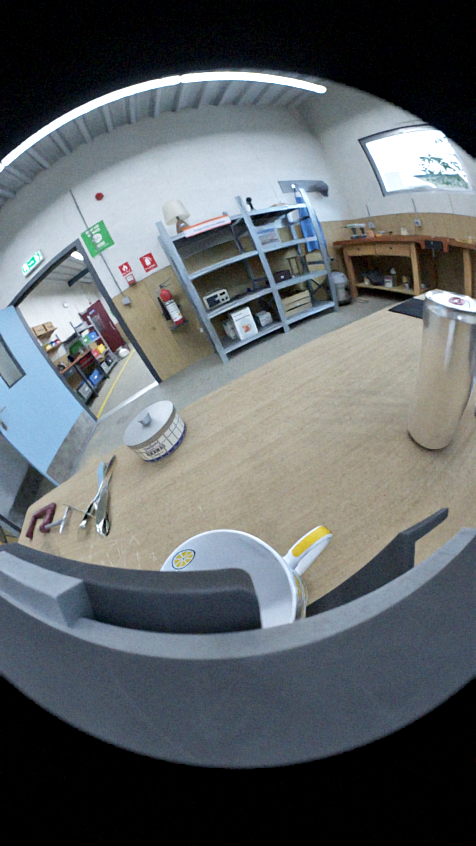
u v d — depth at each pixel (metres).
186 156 0.991
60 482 1.561
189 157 1.011
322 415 0.253
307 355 0.374
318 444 0.224
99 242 1.360
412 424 0.163
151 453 0.295
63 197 0.780
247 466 0.241
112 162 0.736
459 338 0.078
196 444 0.305
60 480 1.571
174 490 0.254
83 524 0.242
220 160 1.122
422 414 0.142
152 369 2.392
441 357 0.099
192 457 0.288
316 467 0.205
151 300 1.962
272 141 0.969
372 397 0.239
